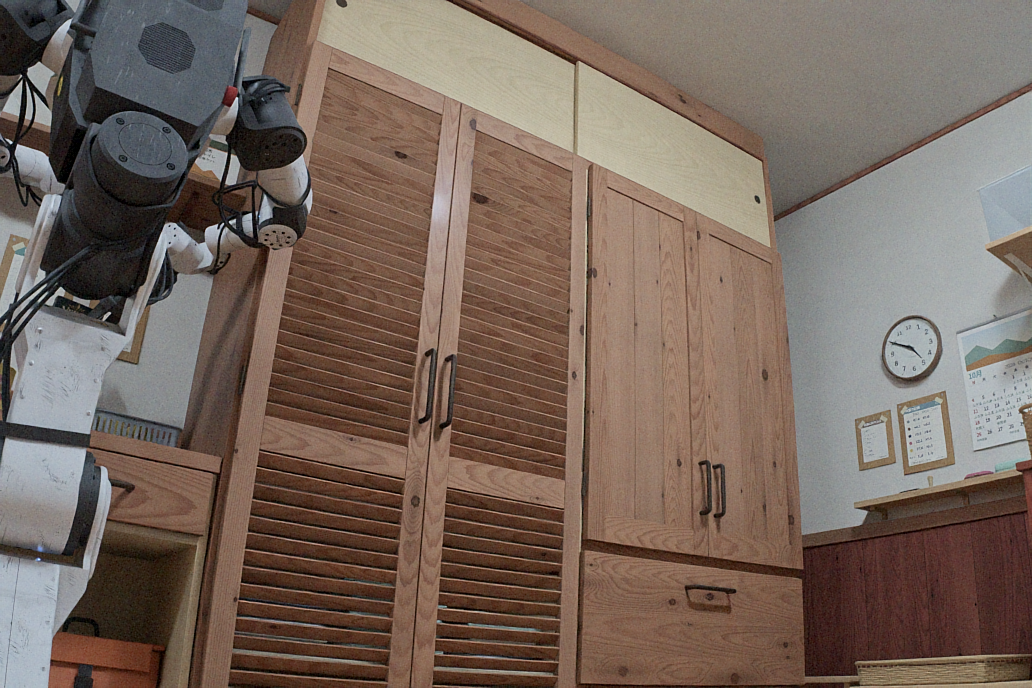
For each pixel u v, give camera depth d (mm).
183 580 1538
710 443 2306
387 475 1721
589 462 2037
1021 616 2211
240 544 1501
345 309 1780
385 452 1732
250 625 1472
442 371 1870
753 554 2281
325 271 1791
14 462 927
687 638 2054
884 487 2757
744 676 2130
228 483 1527
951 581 2440
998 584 2302
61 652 1421
